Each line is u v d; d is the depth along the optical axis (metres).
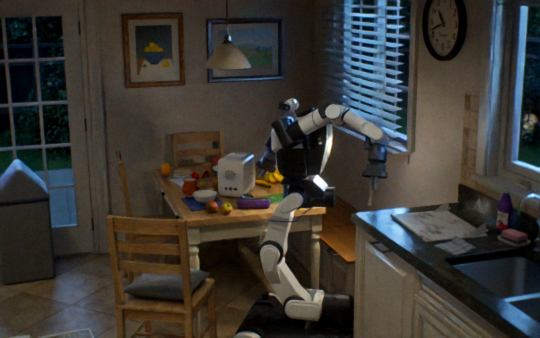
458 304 2.841
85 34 5.342
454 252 3.138
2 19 5.158
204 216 4.182
